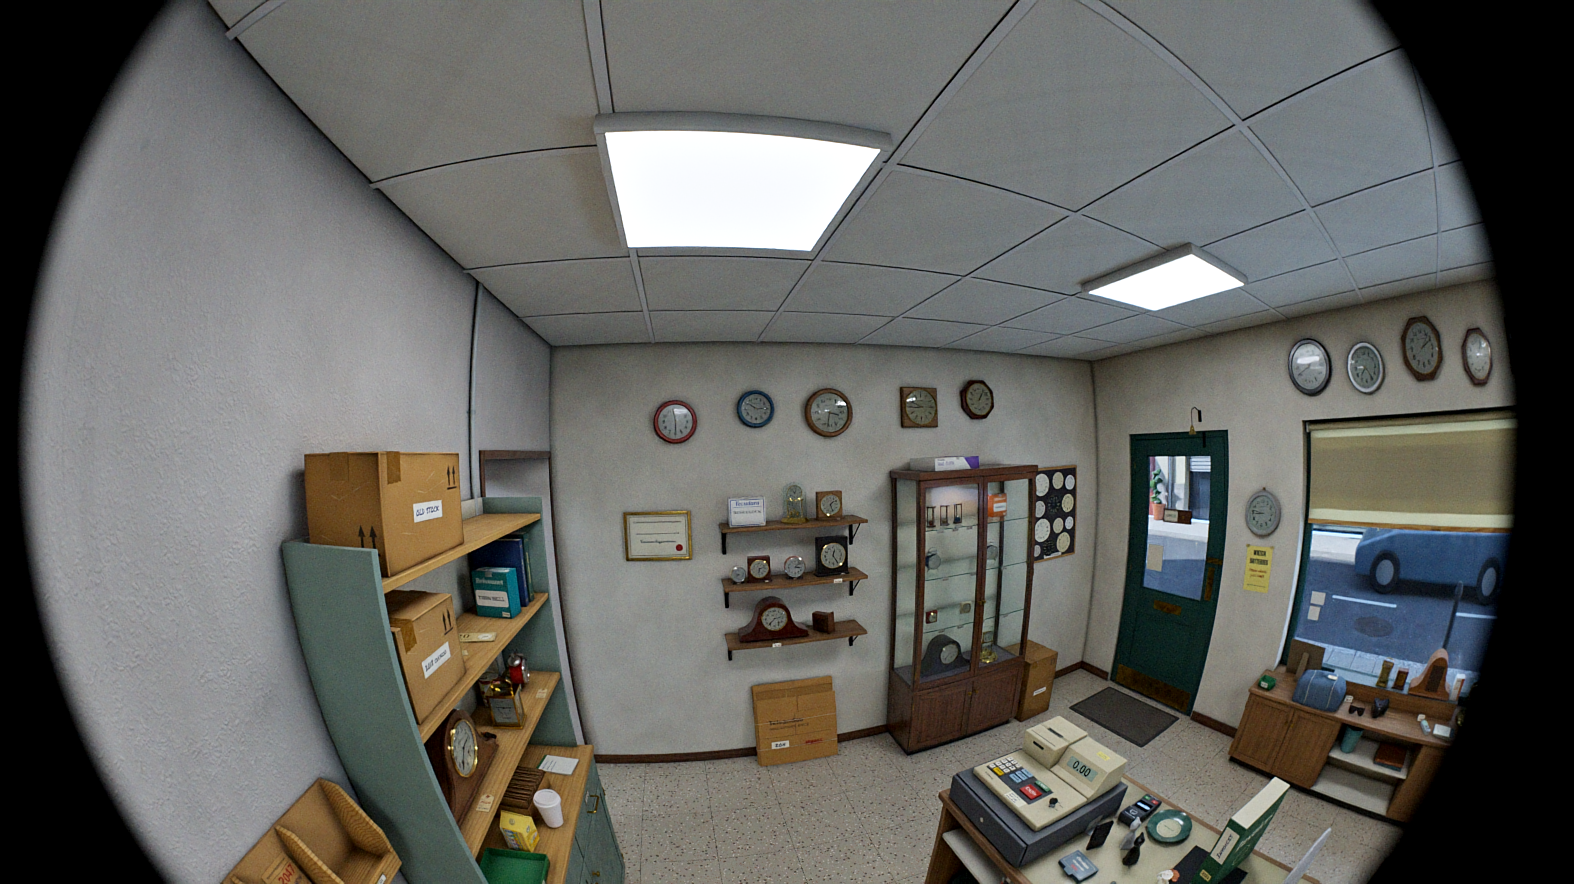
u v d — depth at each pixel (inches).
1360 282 28.43
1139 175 31.45
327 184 21.84
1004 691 104.76
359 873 13.20
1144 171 29.94
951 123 29.86
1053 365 126.80
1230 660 70.18
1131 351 111.57
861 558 113.23
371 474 23.77
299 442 23.02
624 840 70.74
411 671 24.40
